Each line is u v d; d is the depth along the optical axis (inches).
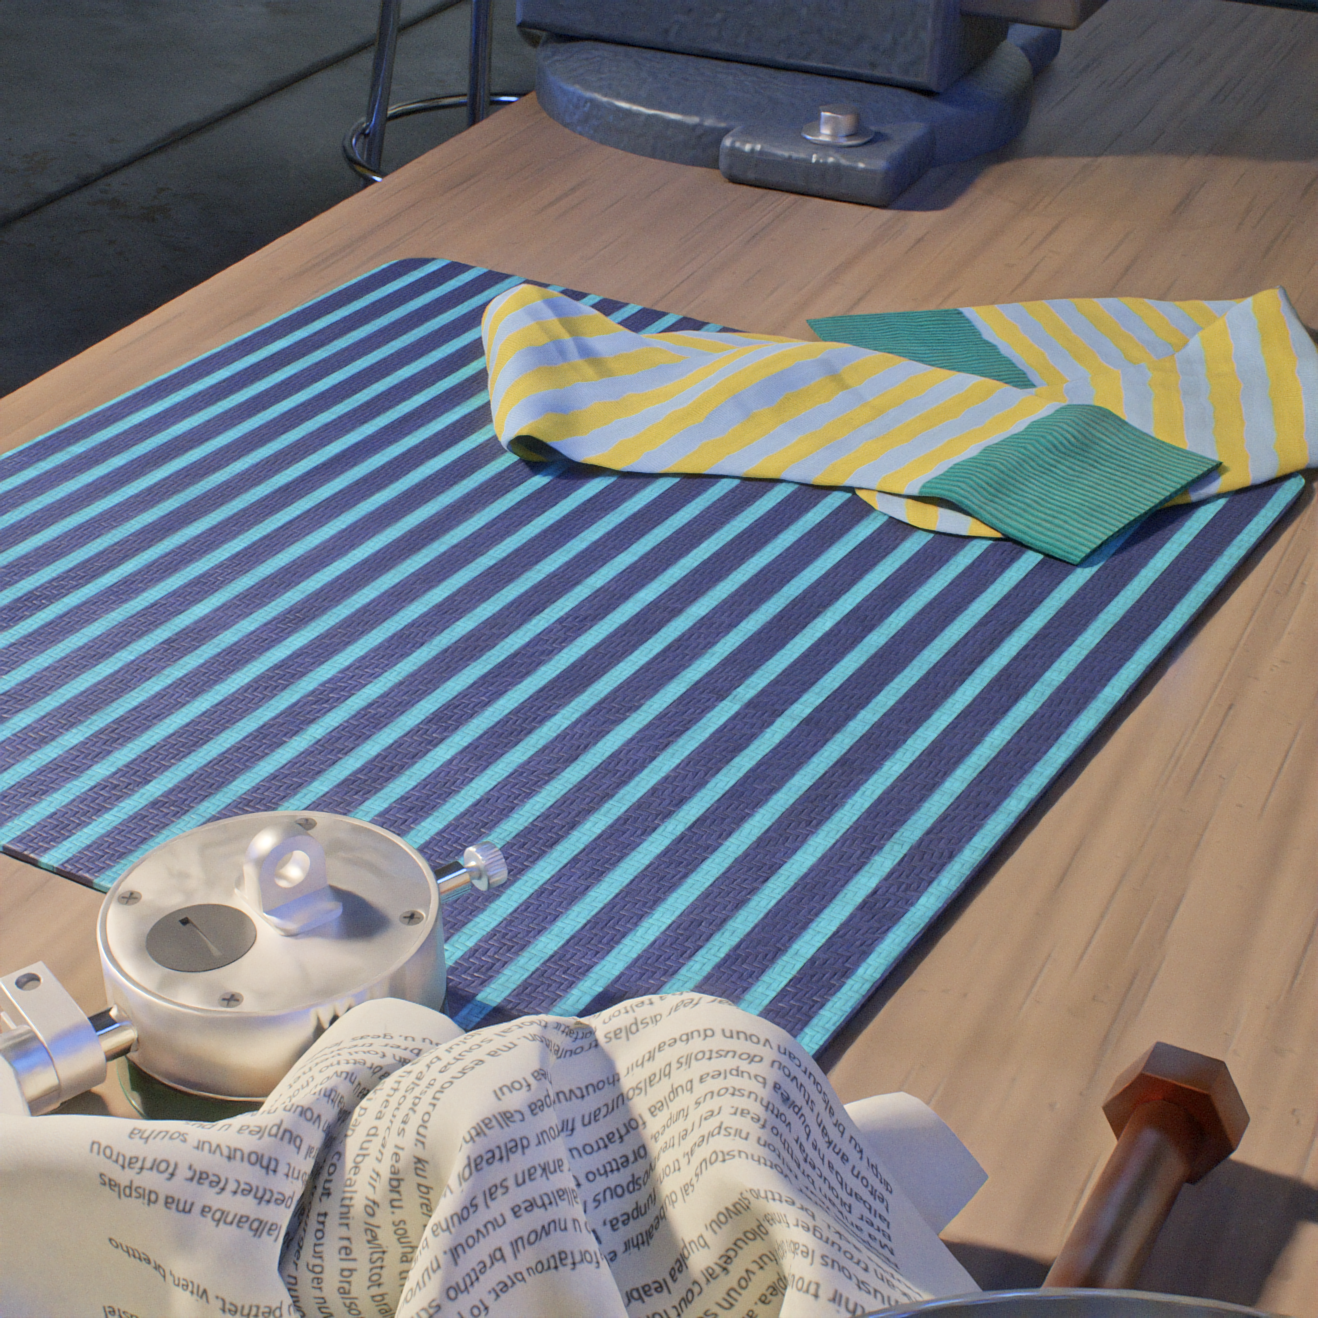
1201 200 32.86
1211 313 29.00
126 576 22.73
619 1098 13.85
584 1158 13.79
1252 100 36.80
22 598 22.31
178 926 16.20
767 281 29.85
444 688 21.16
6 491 24.17
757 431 25.57
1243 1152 16.41
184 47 166.52
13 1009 15.85
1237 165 34.16
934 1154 15.27
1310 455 25.58
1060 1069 17.10
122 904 16.42
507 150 33.80
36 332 123.39
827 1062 17.09
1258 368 26.92
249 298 28.89
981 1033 17.42
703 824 19.46
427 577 22.89
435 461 25.04
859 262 30.49
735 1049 13.58
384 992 15.76
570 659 21.65
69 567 22.85
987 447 25.08
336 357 27.26
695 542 23.66
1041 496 24.28
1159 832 19.70
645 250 30.64
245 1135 13.38
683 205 32.10
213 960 15.90
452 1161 13.00
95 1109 16.45
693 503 24.38
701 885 18.74
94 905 18.43
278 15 173.89
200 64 163.28
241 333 27.98
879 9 33.33
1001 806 19.81
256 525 23.70
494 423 25.22
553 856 19.02
